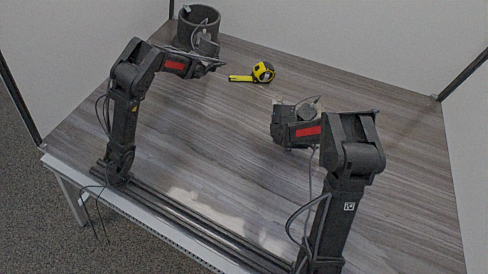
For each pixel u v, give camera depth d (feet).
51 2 2.714
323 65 4.313
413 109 3.697
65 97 3.441
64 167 3.120
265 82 4.001
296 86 3.995
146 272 4.593
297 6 4.015
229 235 2.559
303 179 3.012
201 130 3.460
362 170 1.710
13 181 5.691
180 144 3.318
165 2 4.858
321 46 4.188
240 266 2.448
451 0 3.155
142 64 2.084
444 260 2.481
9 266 4.651
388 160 3.172
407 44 3.623
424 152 3.244
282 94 3.885
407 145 3.310
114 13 3.678
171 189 2.933
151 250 4.818
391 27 3.598
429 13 3.322
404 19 3.479
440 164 3.137
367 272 2.417
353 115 1.875
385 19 3.578
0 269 4.621
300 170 3.085
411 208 2.798
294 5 4.028
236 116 3.614
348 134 1.858
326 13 3.881
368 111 1.825
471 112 3.155
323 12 3.892
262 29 4.493
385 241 2.588
